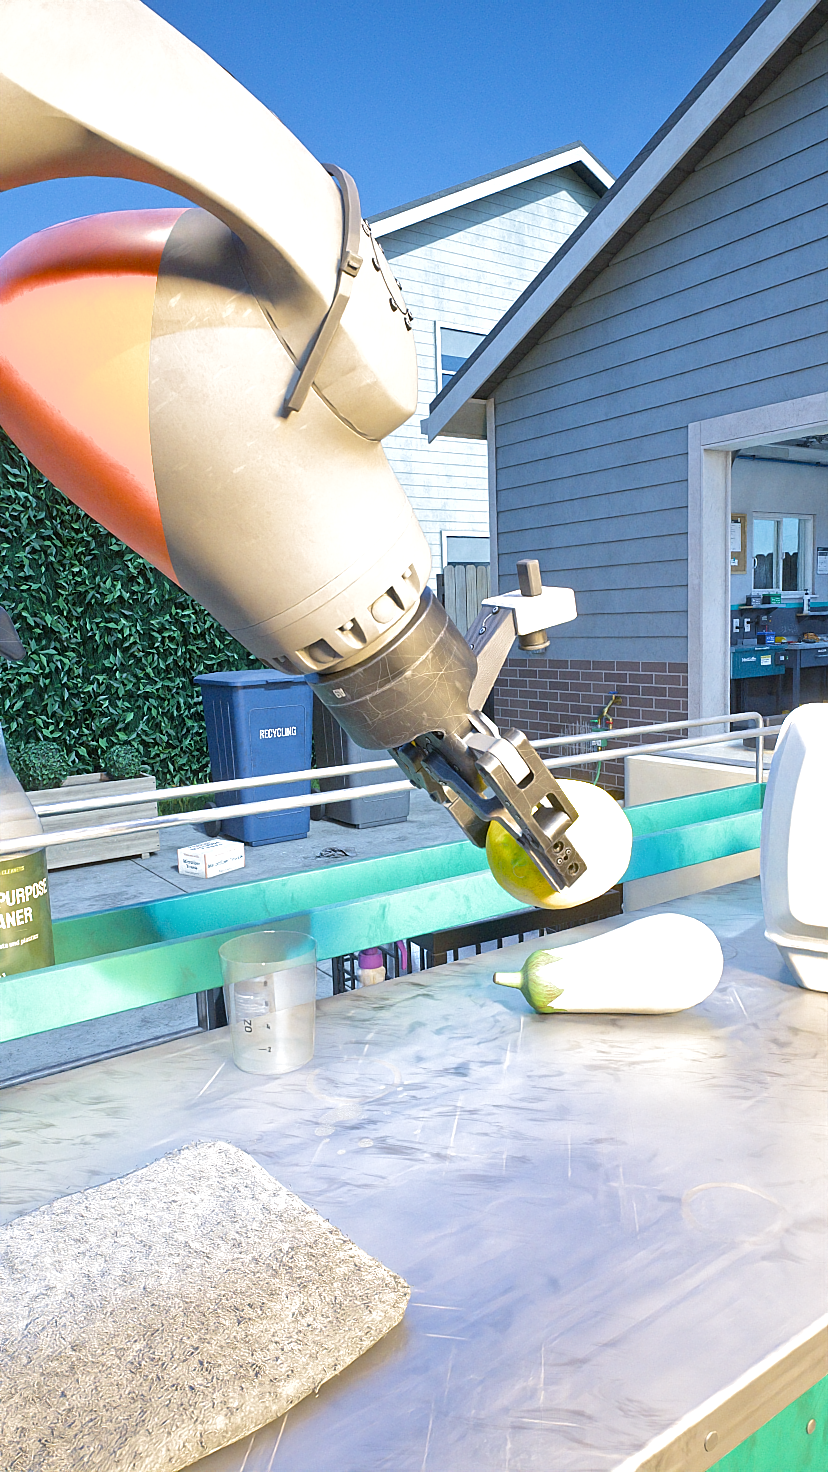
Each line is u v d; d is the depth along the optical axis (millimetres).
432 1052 713
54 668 6353
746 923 979
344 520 394
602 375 6099
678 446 5657
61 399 354
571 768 6667
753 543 8628
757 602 8501
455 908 902
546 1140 589
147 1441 364
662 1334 428
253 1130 612
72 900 4362
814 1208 514
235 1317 423
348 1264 459
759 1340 423
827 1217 506
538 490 6683
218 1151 561
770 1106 620
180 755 7171
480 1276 470
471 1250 489
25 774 4834
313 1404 397
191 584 410
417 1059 703
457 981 850
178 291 340
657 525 5844
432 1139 595
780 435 5137
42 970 698
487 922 1332
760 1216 509
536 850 482
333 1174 561
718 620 5689
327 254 332
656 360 5735
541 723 6879
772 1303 445
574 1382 403
